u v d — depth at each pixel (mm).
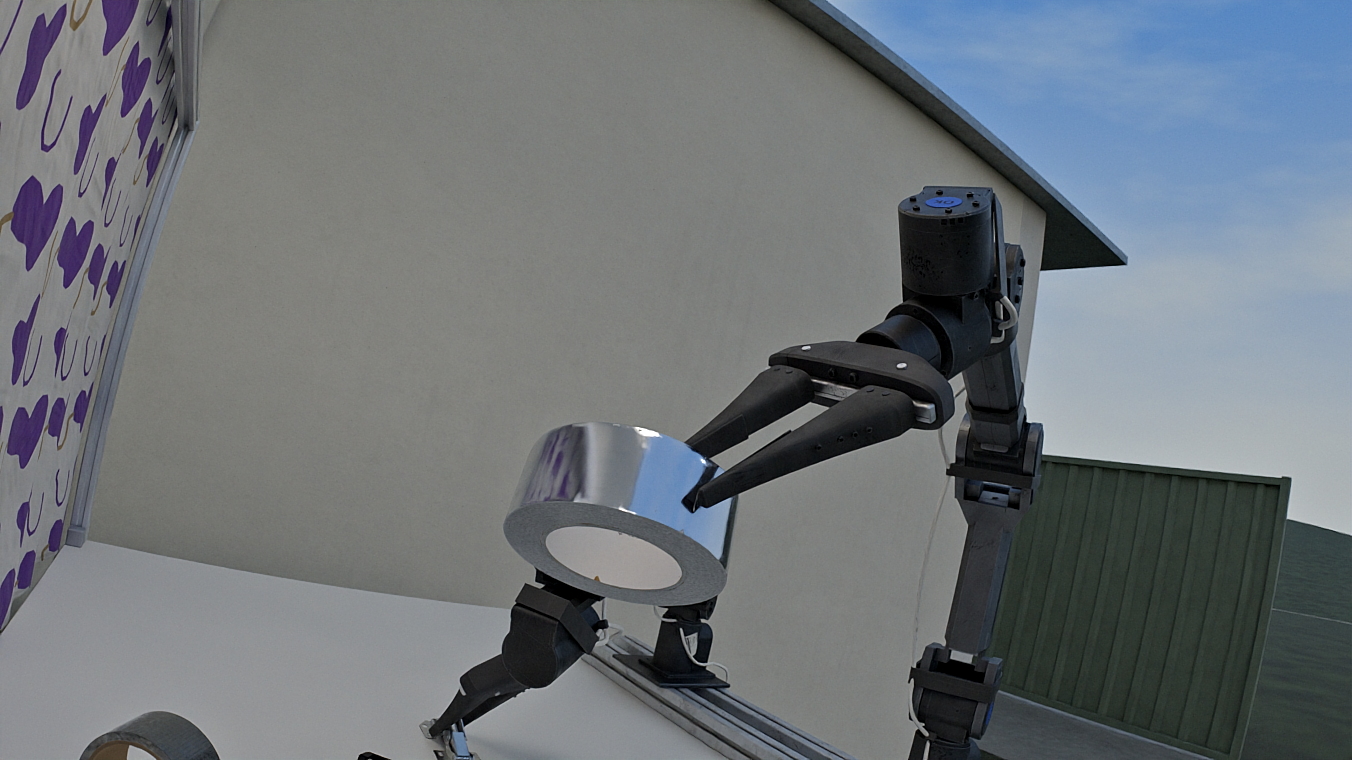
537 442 409
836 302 2626
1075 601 4870
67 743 492
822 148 2576
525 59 1937
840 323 2640
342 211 1684
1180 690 4097
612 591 443
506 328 1937
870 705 2814
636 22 2131
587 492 360
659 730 980
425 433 1819
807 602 2586
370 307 1732
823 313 2590
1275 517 3911
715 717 967
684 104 2238
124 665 668
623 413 2145
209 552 1518
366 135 1707
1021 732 4103
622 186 2123
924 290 461
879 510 2789
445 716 743
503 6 1892
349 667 906
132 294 1053
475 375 1891
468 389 1881
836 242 2621
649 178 2174
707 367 2310
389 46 1724
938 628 3049
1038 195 3336
